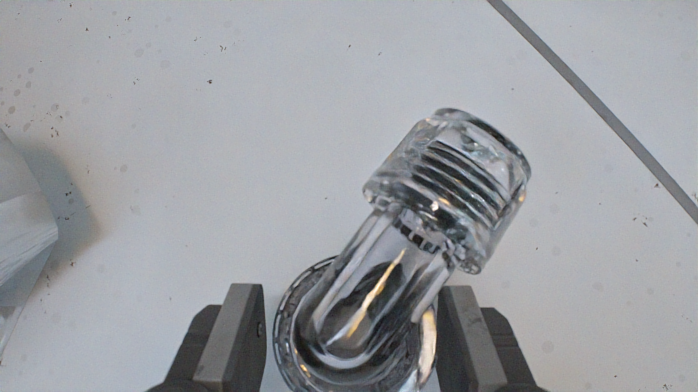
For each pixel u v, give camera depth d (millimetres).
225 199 175
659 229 161
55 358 166
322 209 172
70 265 174
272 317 164
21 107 192
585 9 182
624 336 153
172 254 172
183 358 104
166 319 166
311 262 167
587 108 173
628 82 174
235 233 172
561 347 154
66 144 186
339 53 185
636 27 179
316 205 172
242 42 190
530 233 164
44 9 203
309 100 182
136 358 164
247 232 172
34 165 185
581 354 153
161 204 177
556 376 152
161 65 191
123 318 168
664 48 176
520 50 180
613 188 165
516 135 172
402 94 179
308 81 184
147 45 193
